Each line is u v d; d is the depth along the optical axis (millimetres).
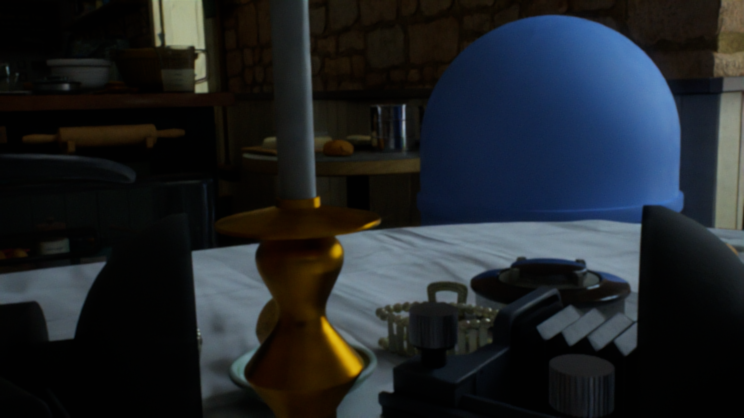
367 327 668
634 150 1256
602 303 604
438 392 358
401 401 356
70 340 88
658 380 70
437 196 1378
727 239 990
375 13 2962
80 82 2266
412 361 379
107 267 85
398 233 1088
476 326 565
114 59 2545
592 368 293
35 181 3348
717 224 1680
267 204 4037
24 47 9038
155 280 78
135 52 2480
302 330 239
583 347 384
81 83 2275
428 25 2662
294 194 235
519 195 1262
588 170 1241
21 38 9023
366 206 2092
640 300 74
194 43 5784
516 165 1257
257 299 769
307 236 218
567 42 1291
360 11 3070
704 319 73
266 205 4052
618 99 1251
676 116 1346
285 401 235
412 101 2687
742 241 939
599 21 1980
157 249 81
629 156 1254
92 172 417
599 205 1251
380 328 664
